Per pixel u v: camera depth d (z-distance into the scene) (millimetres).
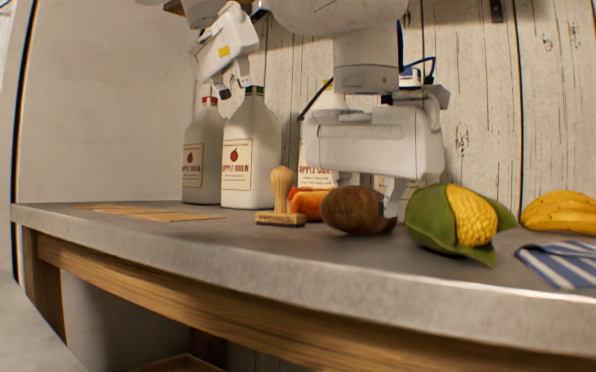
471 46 809
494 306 248
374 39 447
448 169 858
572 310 216
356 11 374
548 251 365
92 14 991
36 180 930
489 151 803
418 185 647
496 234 557
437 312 271
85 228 555
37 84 901
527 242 472
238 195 864
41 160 936
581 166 686
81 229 564
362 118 470
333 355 368
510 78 765
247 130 847
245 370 1223
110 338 1121
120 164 1125
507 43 760
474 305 256
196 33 1284
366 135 482
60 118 966
